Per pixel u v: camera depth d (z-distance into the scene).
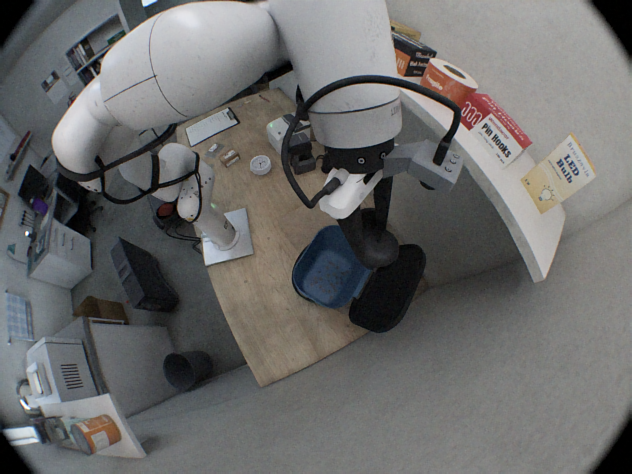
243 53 0.076
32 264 0.745
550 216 0.176
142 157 0.321
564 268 0.150
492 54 0.178
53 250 0.931
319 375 0.485
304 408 0.318
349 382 0.353
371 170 0.158
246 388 0.654
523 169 0.204
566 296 0.115
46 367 0.239
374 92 0.104
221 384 0.923
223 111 1.062
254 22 0.073
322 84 0.105
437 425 0.124
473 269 0.489
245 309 0.687
